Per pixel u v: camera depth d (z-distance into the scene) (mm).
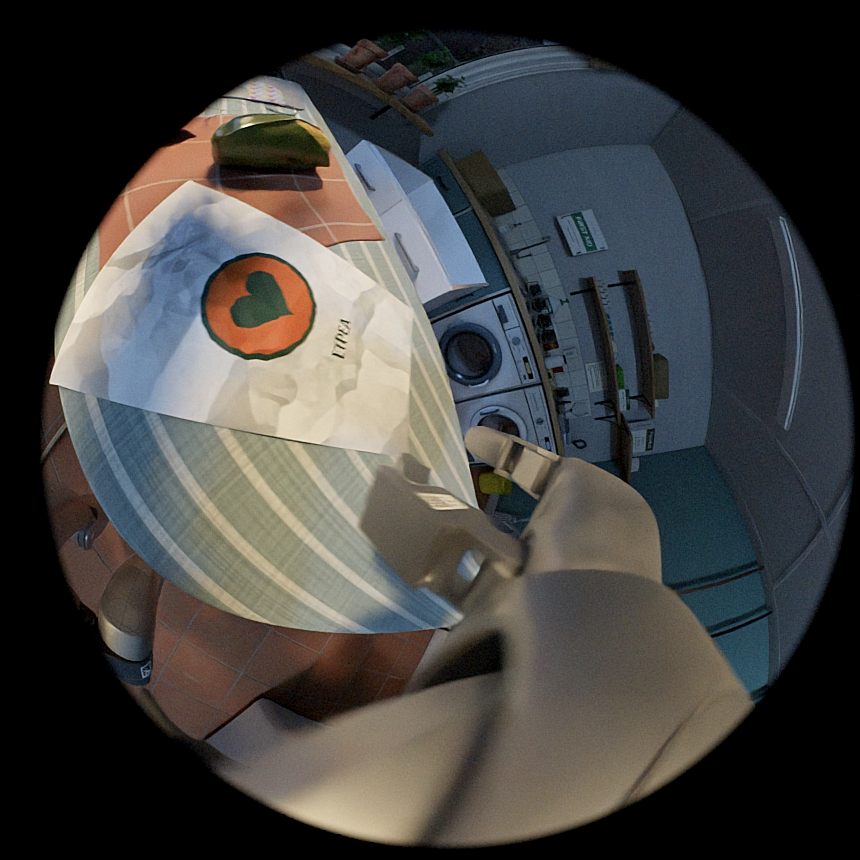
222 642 352
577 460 83
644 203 677
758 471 584
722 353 902
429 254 463
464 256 793
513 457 149
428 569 62
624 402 1599
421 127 354
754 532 529
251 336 101
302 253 126
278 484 114
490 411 1670
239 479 93
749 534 587
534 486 112
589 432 2081
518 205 1150
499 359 1422
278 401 119
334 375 157
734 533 719
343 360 165
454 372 1611
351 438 166
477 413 1737
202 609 351
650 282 1079
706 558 799
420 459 235
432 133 408
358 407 175
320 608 116
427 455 246
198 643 259
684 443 1610
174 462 60
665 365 1217
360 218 181
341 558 141
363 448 175
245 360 99
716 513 959
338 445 155
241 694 265
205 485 75
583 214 947
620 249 1050
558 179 876
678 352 1251
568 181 856
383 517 71
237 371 95
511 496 2414
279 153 52
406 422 222
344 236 164
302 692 504
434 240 778
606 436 2019
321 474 142
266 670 439
